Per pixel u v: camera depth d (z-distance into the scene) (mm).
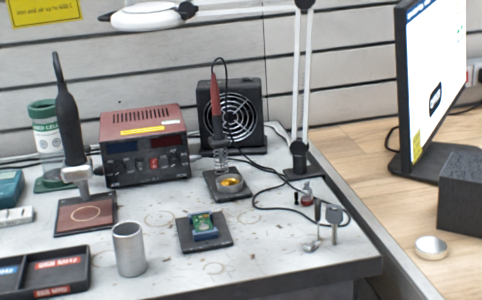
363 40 1447
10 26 1268
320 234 985
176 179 1206
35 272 932
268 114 1463
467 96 1562
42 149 1168
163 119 1222
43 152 1170
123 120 1232
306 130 1144
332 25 1417
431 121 1149
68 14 1284
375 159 1318
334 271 911
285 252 944
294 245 961
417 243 986
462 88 1402
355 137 1437
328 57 1443
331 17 1410
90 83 1346
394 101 1522
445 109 1251
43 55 1303
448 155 1283
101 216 1066
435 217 1082
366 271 924
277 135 1381
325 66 1450
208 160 1280
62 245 1006
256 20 1375
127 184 1178
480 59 1512
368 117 1524
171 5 1179
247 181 1178
